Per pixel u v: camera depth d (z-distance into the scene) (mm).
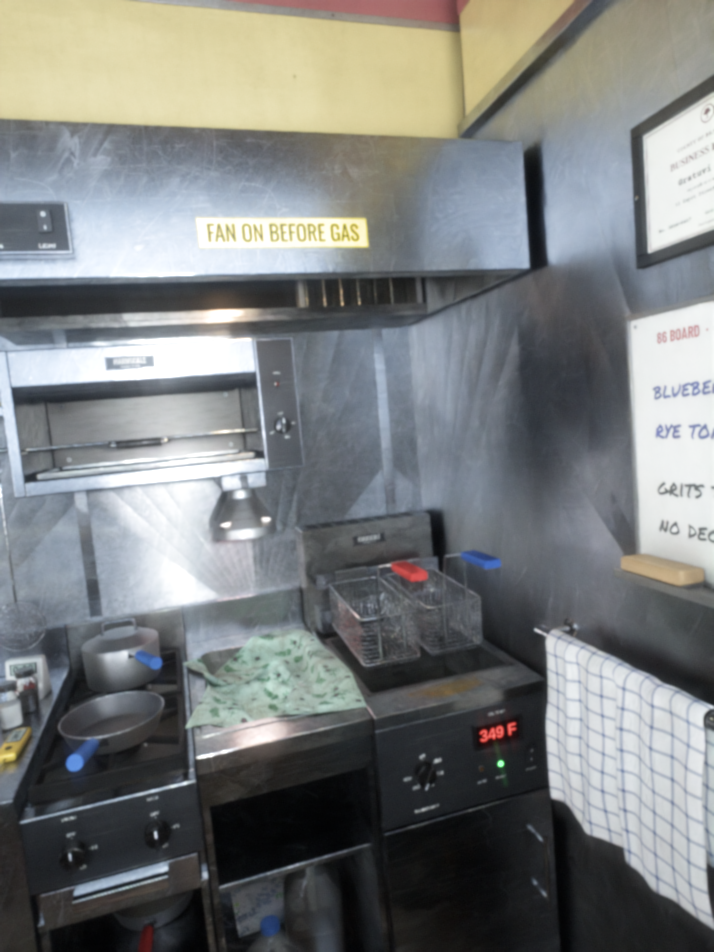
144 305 1559
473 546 1676
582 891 1358
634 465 1041
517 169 1225
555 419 1260
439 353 1745
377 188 1147
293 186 1103
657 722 963
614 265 1052
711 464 897
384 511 1959
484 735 1331
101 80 1244
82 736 1275
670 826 962
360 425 1918
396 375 1941
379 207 1150
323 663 1541
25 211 960
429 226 1180
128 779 1151
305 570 1785
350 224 1136
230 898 1816
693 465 928
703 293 889
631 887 1194
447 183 1185
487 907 1363
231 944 1653
